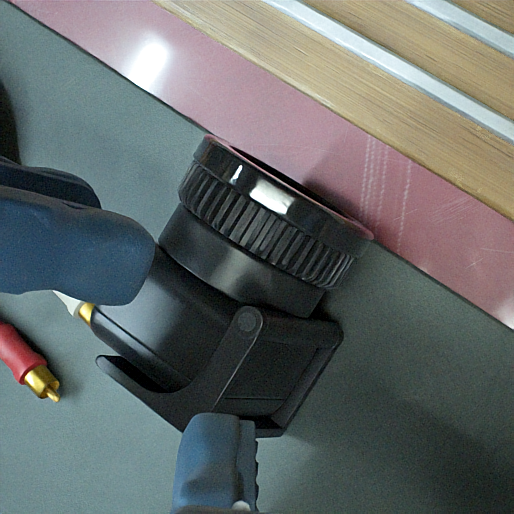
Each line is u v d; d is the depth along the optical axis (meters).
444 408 0.353
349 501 0.361
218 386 0.313
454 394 0.352
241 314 0.311
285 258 0.321
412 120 0.353
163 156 0.401
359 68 0.361
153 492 0.388
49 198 0.273
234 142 0.394
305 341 0.341
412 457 0.355
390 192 0.370
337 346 0.365
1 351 0.406
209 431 0.221
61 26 0.428
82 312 0.395
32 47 0.429
